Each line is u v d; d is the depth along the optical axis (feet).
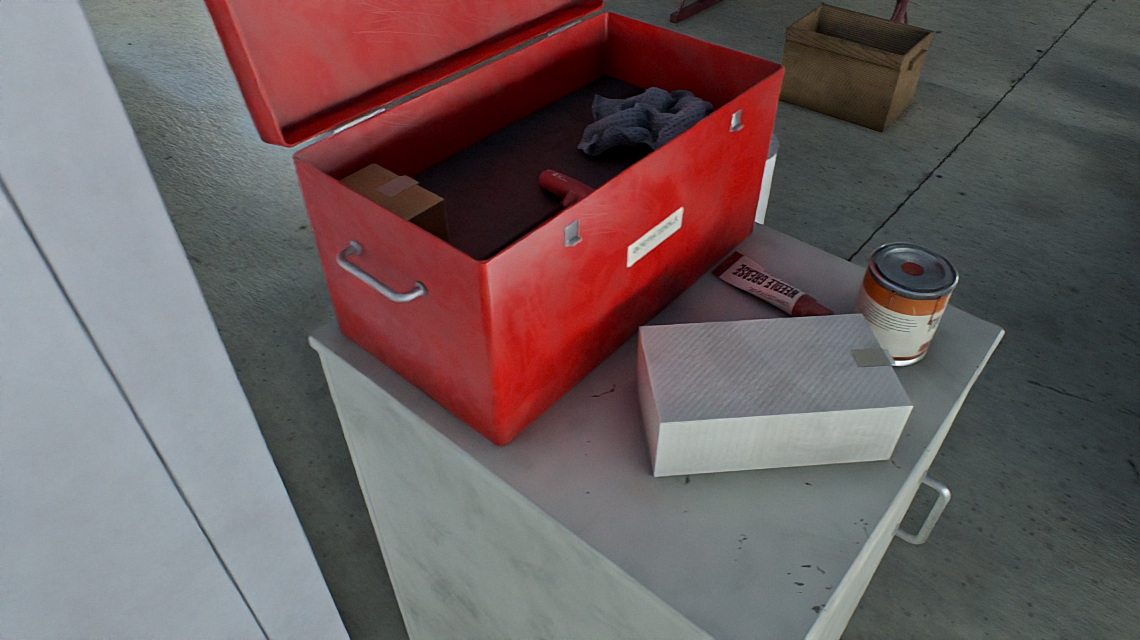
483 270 1.877
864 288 2.549
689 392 2.186
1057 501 5.511
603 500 2.207
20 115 2.098
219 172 8.897
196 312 2.819
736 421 2.126
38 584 2.805
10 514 2.597
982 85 10.567
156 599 3.295
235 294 7.259
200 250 7.777
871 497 2.211
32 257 2.289
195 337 2.863
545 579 2.471
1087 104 10.155
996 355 6.627
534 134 2.879
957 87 10.518
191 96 10.363
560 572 2.358
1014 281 7.380
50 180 2.233
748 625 1.928
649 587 2.006
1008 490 5.585
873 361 2.273
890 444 2.260
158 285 2.652
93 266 2.445
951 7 12.771
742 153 2.735
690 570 2.042
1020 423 6.058
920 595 4.980
